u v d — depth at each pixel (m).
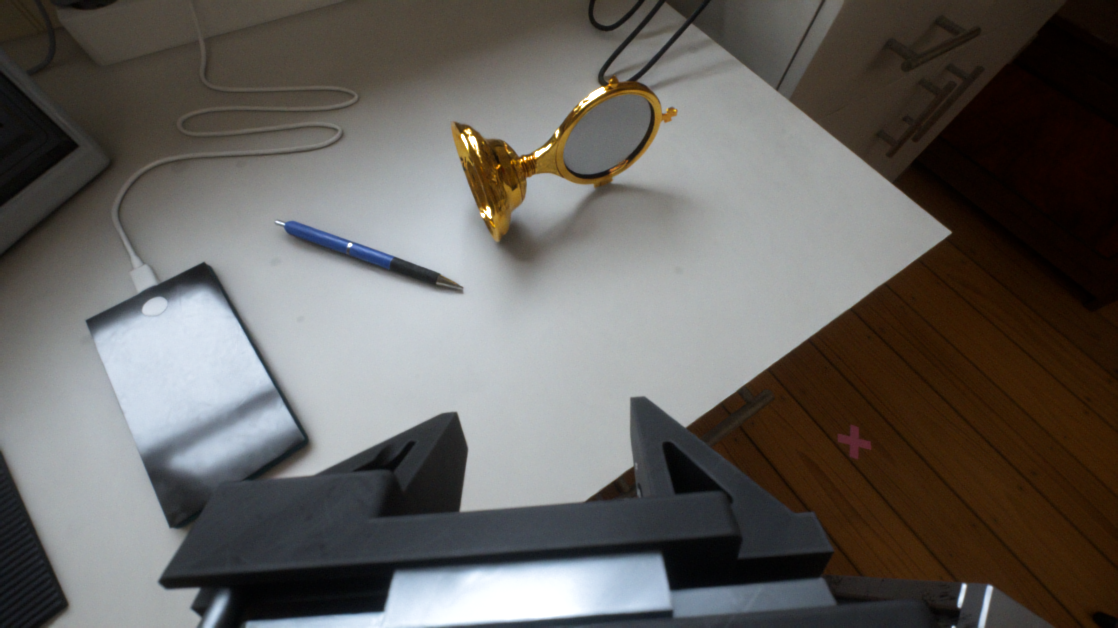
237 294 0.306
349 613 0.078
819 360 1.131
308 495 0.078
